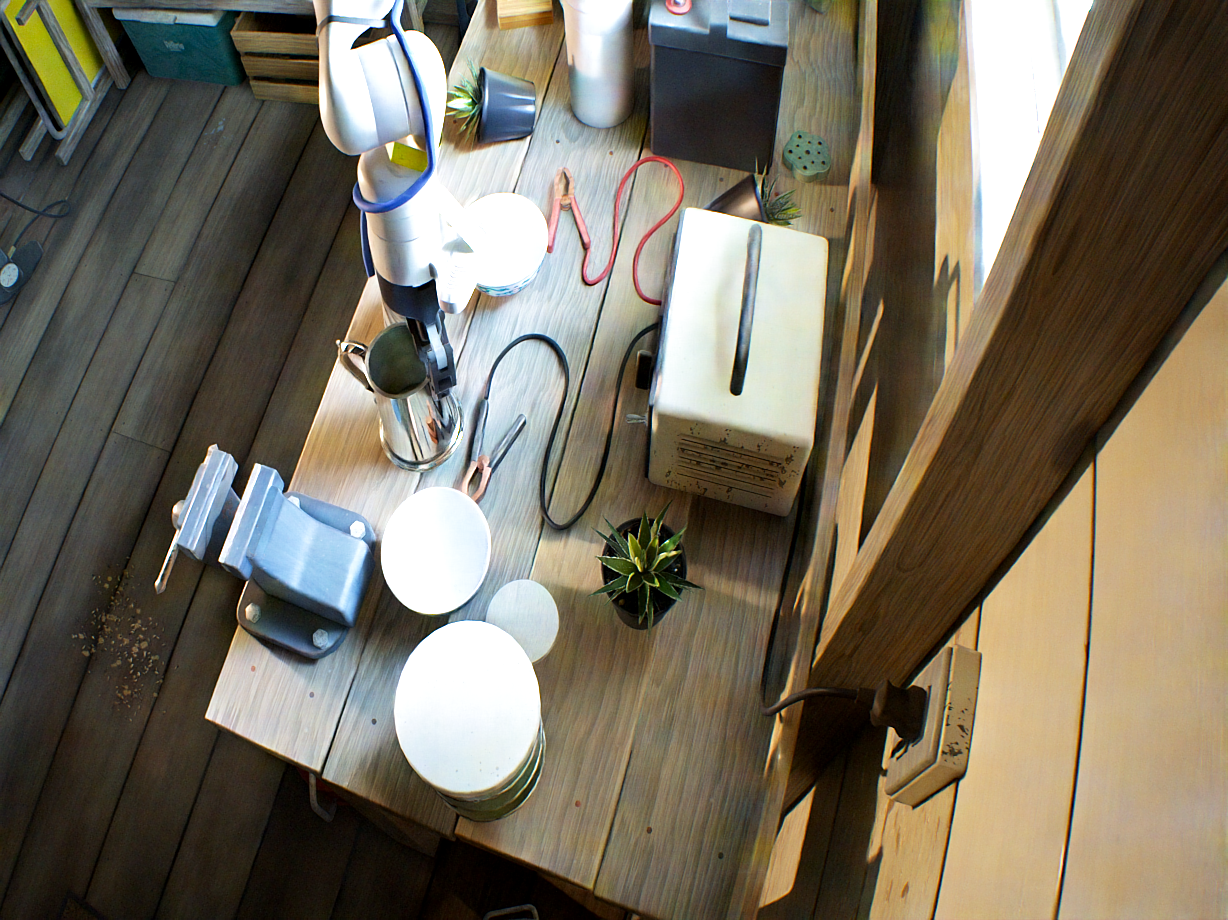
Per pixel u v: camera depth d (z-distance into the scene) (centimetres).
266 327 231.6
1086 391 37.0
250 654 102.3
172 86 277.4
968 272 74.7
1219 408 26.4
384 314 110.2
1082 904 29.9
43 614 215.3
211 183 255.9
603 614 95.1
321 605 95.9
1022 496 46.0
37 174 277.8
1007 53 59.6
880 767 75.3
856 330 90.9
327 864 178.8
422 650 81.8
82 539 220.7
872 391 127.6
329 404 112.1
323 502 105.5
